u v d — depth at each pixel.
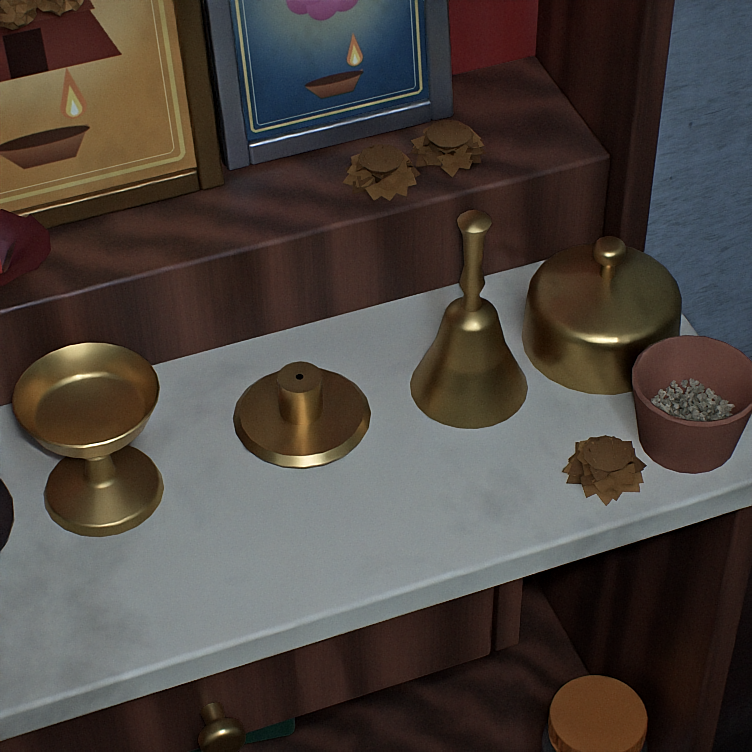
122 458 0.962
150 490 0.950
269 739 1.296
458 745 1.290
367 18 1.016
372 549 0.929
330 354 1.030
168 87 0.983
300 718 1.308
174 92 0.986
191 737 0.940
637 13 0.963
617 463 0.945
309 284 1.025
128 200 1.007
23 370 0.991
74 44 0.950
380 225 1.014
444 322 0.970
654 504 0.948
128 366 0.931
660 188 1.260
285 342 1.038
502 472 0.965
